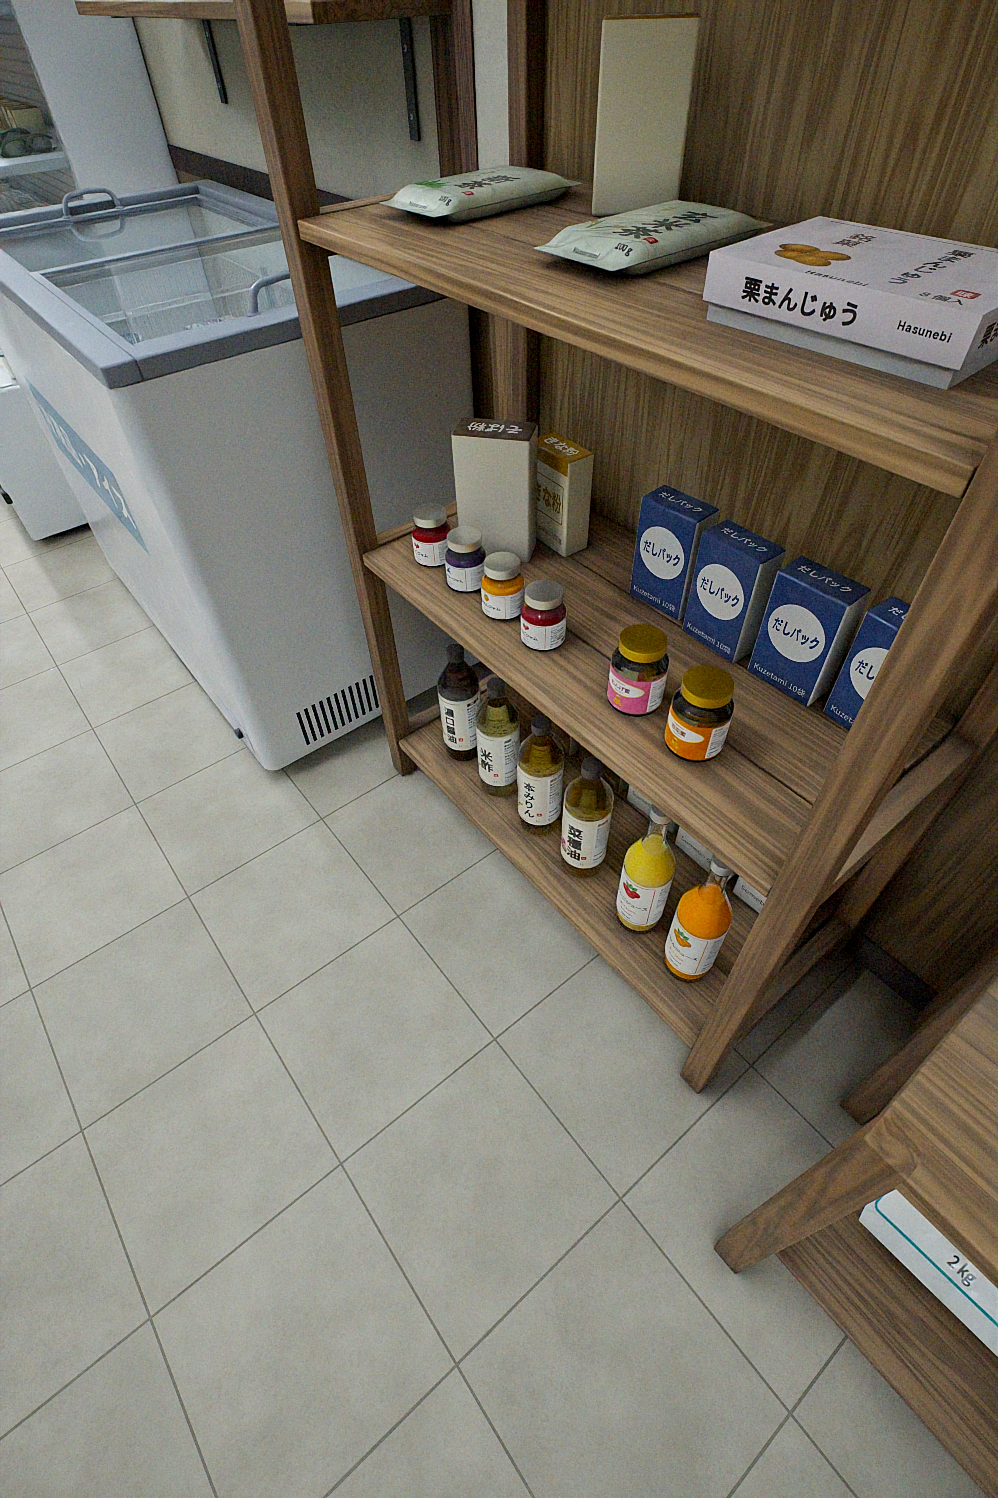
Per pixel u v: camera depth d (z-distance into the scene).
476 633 1.028
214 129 1.671
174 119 1.805
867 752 0.549
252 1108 1.144
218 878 1.435
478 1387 0.912
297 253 0.861
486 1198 1.052
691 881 1.265
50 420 1.588
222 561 1.200
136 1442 0.885
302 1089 1.161
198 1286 0.990
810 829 0.640
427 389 1.256
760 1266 0.989
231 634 1.293
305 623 1.383
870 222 0.712
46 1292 0.989
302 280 0.882
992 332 0.458
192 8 1.104
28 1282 0.997
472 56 1.000
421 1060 1.187
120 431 1.028
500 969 1.290
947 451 0.414
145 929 1.362
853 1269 0.855
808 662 0.872
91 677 1.854
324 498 1.253
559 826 1.352
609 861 1.297
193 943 1.340
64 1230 1.038
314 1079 1.171
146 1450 0.880
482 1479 0.856
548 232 0.766
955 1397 0.776
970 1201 0.527
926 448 0.417
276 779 1.605
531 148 0.963
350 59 1.200
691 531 0.930
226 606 1.254
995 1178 0.536
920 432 0.431
